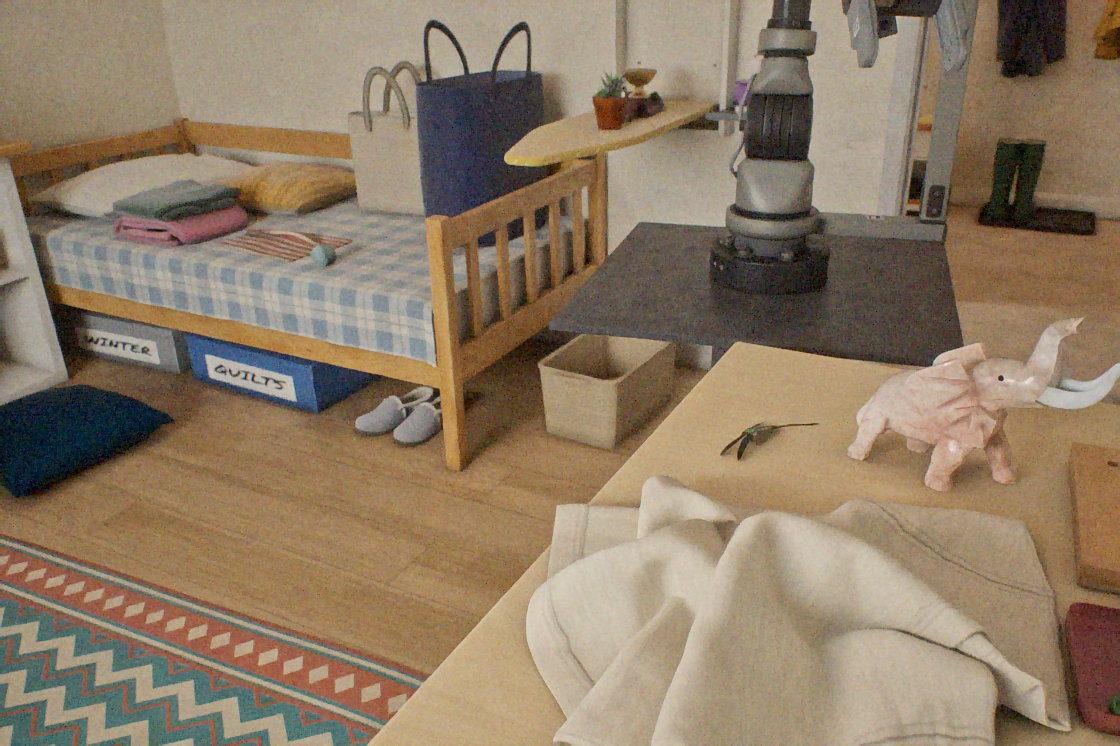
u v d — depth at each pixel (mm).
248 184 3122
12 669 1817
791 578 582
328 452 2606
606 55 2829
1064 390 685
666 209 2931
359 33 3226
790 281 1263
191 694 1744
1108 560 640
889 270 1360
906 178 2596
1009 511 733
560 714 548
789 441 845
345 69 3314
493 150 2633
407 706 556
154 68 3644
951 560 662
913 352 1083
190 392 2991
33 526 2294
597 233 3006
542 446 2611
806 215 1267
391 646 1865
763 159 1260
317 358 2594
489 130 2607
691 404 919
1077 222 4560
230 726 1668
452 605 1979
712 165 2803
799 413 896
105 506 2371
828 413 895
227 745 1627
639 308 1237
